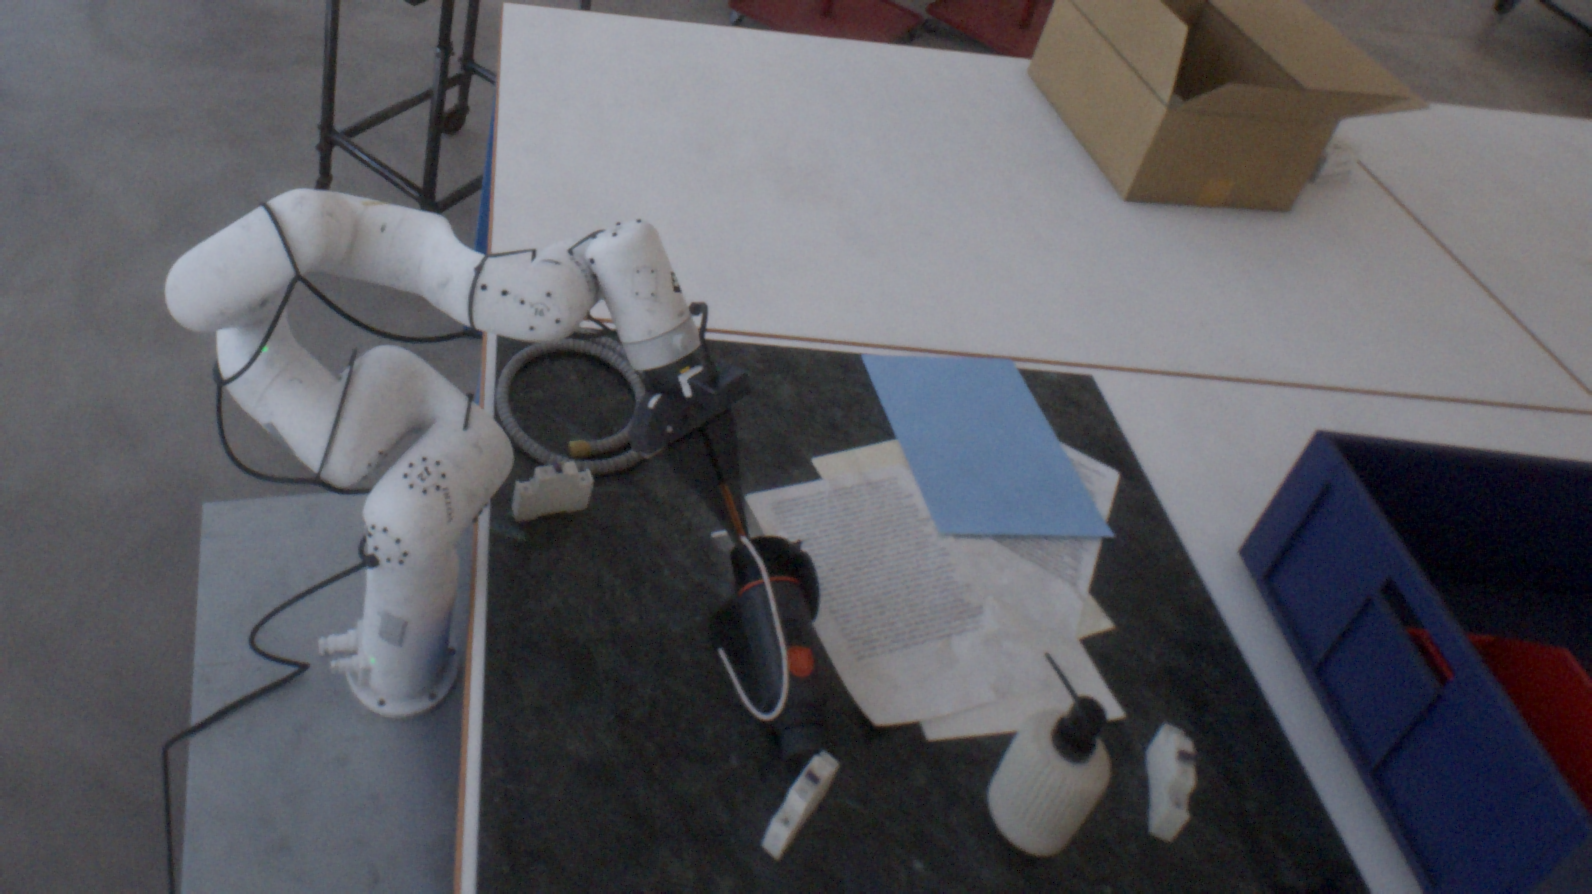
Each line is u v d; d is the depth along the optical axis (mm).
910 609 1274
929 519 1379
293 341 1259
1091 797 1020
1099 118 2084
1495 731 1028
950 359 1615
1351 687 1201
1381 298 1852
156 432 2364
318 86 3487
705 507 1358
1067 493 1438
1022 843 1067
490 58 3739
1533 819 983
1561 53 4759
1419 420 1627
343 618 1360
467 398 1257
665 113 2058
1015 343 1661
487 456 1215
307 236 1170
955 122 2149
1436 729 1096
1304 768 1179
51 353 2504
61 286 2673
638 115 2042
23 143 3094
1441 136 2323
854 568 1311
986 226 1889
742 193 1886
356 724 1259
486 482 1206
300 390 1208
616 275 1154
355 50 3682
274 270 1170
